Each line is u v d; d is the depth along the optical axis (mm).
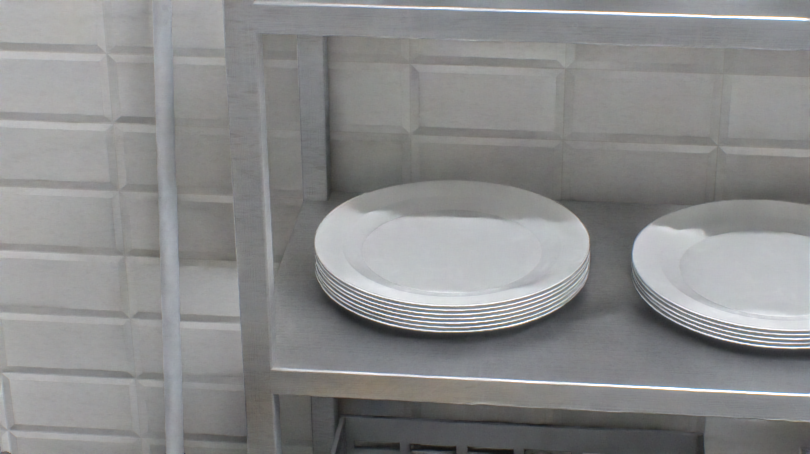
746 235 2239
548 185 2404
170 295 2356
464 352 2049
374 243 2204
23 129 2451
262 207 1932
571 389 1992
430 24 1818
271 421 2053
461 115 2372
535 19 1804
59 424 2663
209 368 2591
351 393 2025
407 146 2401
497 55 2329
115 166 2461
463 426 2506
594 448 2499
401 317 2060
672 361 2028
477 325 2053
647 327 2095
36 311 2579
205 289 2533
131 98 2413
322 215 2360
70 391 2635
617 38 1803
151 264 2524
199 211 2478
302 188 2445
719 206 2284
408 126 2388
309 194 2396
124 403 2634
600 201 2407
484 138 2384
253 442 2069
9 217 2515
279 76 2375
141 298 2551
